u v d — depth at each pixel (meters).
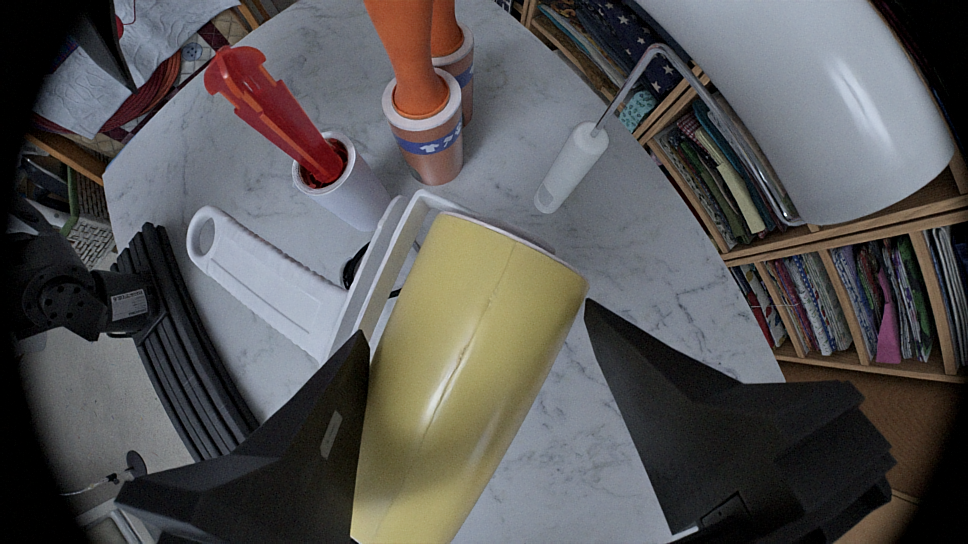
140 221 0.262
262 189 0.279
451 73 0.209
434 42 0.187
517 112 0.305
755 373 0.291
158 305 0.222
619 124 0.312
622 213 0.300
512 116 0.304
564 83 0.314
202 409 0.220
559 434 0.271
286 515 0.051
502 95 0.306
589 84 0.881
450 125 0.201
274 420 0.065
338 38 0.305
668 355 0.075
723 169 0.620
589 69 0.775
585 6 0.641
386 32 0.121
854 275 0.430
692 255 0.300
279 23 0.304
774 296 0.671
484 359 0.090
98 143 0.451
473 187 0.292
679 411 0.064
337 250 0.278
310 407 0.070
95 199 0.496
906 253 0.311
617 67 0.711
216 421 0.220
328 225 0.280
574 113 0.309
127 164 0.268
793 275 0.583
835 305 0.524
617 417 0.276
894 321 0.367
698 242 0.303
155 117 0.278
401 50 0.133
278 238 0.275
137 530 0.633
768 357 0.295
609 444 0.273
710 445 0.053
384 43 0.130
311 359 0.264
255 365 0.259
